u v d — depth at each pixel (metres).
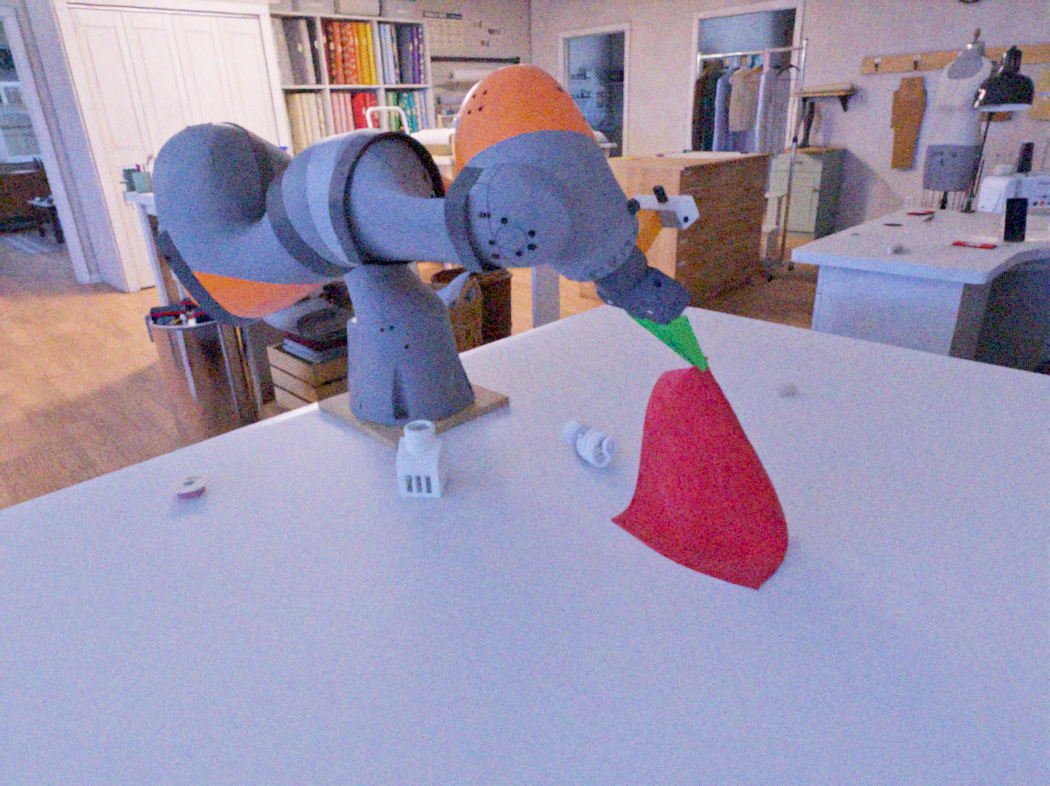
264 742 0.623
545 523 0.935
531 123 0.564
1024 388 1.291
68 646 0.749
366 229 0.655
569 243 0.630
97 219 5.383
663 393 0.858
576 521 0.936
